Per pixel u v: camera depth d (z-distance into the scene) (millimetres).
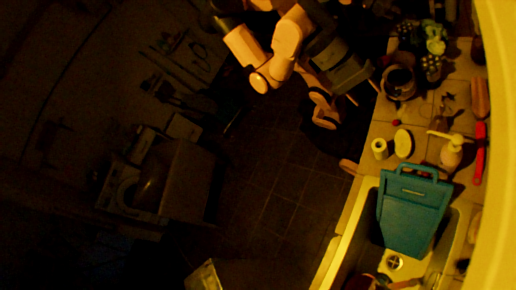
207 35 3085
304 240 1444
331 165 1581
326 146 1491
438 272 393
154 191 1966
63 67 1778
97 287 2316
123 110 2420
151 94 2657
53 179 1853
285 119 2090
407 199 503
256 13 667
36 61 1528
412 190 478
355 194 598
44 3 1321
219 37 3249
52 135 1671
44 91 1668
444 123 462
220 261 876
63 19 1631
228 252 1793
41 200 1355
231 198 2067
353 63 424
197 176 1793
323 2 1863
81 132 2072
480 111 410
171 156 1847
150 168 1993
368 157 621
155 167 2012
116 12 2065
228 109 2232
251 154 2167
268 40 905
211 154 1961
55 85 1726
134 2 2187
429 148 510
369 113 1339
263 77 618
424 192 454
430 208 451
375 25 1719
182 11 2697
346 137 1421
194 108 2030
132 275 2594
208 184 1886
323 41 401
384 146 533
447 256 379
